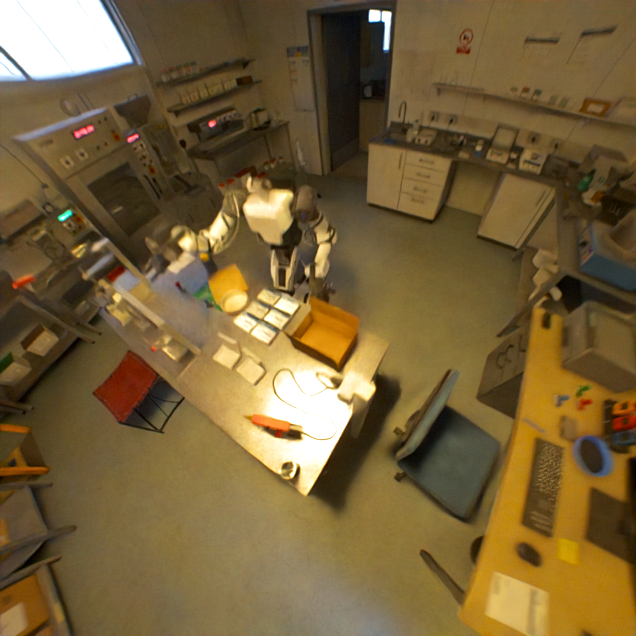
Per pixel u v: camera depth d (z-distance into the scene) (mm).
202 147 2658
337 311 1027
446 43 1832
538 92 1686
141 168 1982
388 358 1987
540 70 1642
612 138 1699
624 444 813
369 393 637
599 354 912
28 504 1263
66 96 1549
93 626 1080
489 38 1651
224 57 2490
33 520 1213
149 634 1059
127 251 2217
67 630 1021
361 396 634
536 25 1462
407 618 1084
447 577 898
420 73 2142
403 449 936
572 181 1882
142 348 1193
